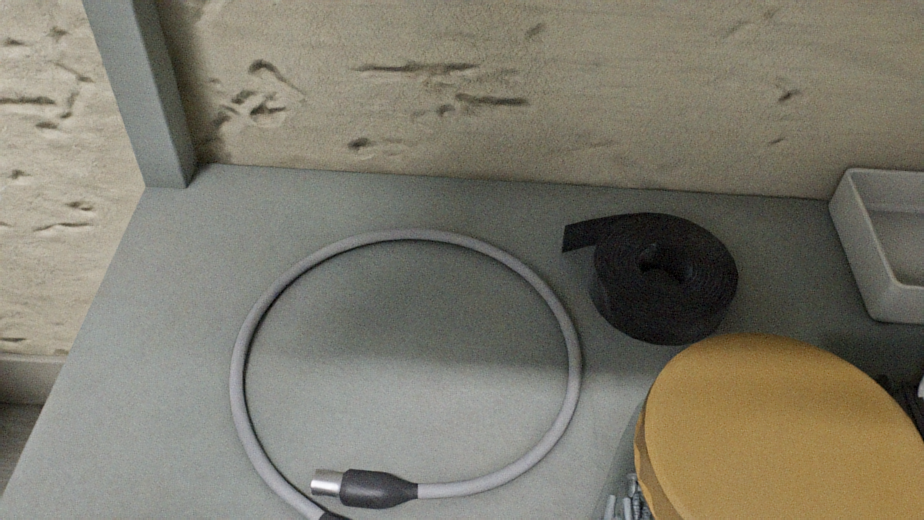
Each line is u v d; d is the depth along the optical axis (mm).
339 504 334
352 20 413
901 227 459
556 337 398
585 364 388
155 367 376
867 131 452
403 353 387
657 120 452
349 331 395
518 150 472
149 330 390
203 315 398
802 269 437
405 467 347
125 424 355
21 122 472
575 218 456
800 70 424
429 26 414
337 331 395
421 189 467
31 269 572
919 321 410
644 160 474
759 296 422
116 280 410
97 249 553
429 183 471
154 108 416
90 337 386
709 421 250
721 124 452
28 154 491
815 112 444
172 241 430
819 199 491
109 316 395
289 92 448
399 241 438
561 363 388
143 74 401
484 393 374
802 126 451
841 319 414
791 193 489
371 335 394
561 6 402
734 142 461
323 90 446
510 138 466
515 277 424
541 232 448
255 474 341
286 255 427
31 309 607
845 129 451
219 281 413
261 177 468
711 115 448
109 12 375
